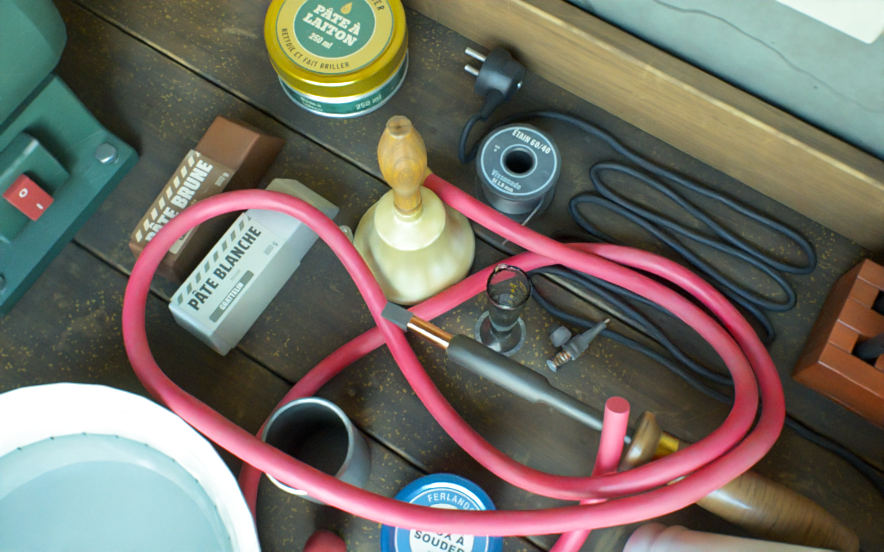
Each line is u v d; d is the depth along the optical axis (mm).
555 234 545
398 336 501
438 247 505
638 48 522
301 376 515
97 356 520
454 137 578
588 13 546
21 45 441
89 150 553
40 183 517
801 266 542
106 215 556
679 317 517
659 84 524
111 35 610
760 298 529
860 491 489
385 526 450
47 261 539
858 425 503
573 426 503
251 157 542
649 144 576
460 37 609
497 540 448
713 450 423
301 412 440
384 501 397
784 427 503
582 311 530
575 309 531
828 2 386
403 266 510
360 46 553
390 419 505
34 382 514
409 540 448
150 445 459
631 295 529
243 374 516
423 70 599
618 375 515
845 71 461
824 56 461
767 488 426
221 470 423
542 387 451
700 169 569
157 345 523
